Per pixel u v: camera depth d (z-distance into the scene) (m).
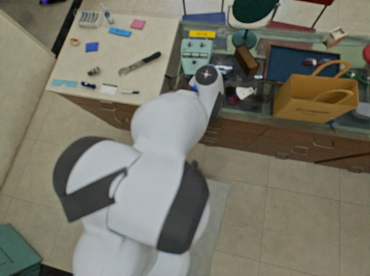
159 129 0.240
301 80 0.702
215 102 0.545
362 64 1.802
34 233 1.671
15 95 1.796
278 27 1.492
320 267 1.402
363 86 1.037
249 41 0.929
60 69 1.017
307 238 1.460
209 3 2.184
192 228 0.196
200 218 0.203
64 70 1.013
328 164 1.458
